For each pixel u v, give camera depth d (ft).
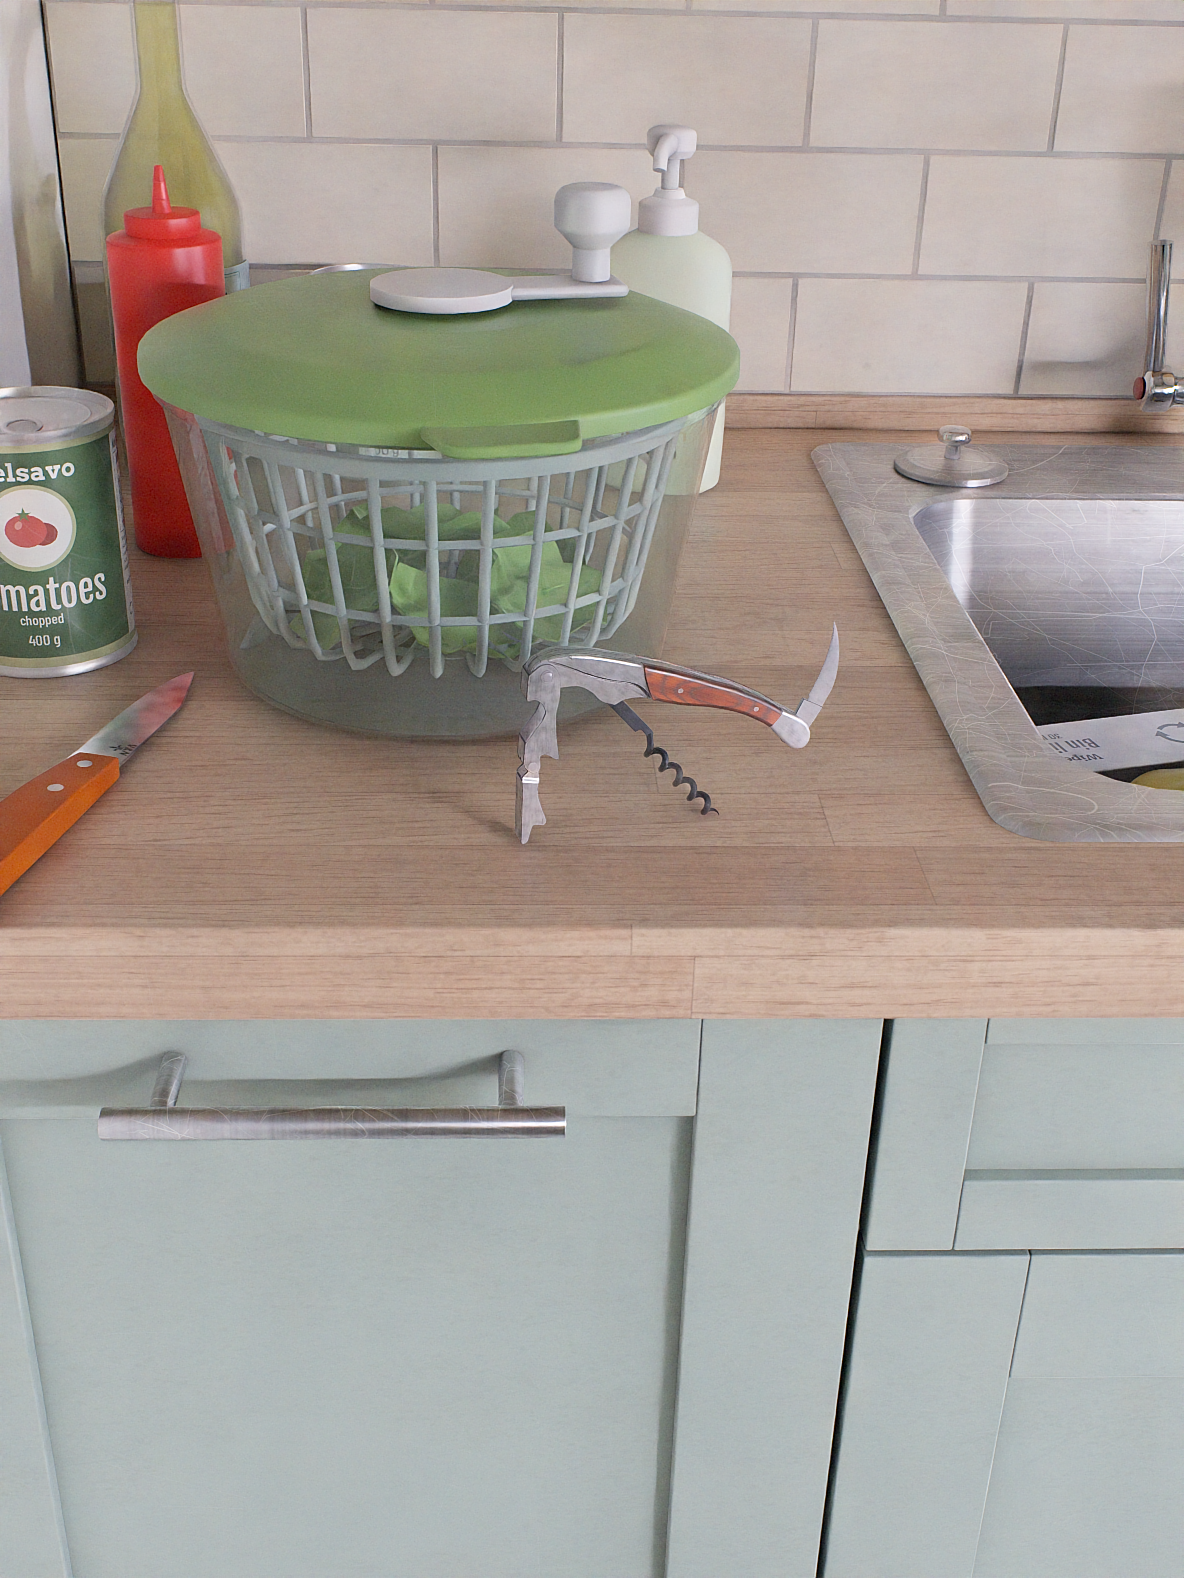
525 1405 2.550
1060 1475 2.656
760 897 2.064
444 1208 2.375
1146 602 3.496
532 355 2.227
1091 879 2.119
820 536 3.181
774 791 2.301
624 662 2.086
